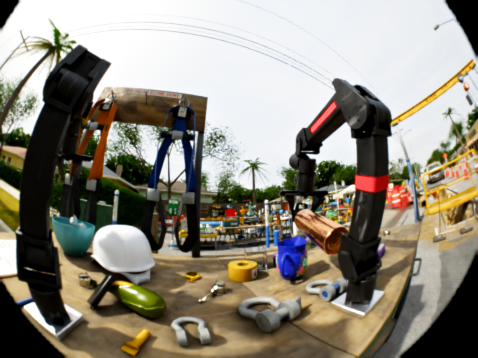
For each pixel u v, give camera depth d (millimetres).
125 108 694
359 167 194
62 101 109
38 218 64
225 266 484
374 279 113
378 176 157
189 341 94
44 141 86
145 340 67
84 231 279
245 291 282
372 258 149
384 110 155
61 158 235
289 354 58
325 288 187
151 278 300
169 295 232
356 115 181
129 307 129
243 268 361
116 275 247
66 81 102
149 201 545
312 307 163
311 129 365
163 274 347
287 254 337
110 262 225
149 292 167
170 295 233
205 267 460
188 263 487
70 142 253
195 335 111
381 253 243
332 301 150
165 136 642
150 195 539
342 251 187
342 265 174
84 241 269
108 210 1436
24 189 52
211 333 121
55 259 67
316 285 245
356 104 177
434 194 3540
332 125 291
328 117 282
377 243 151
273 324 122
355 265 150
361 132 195
